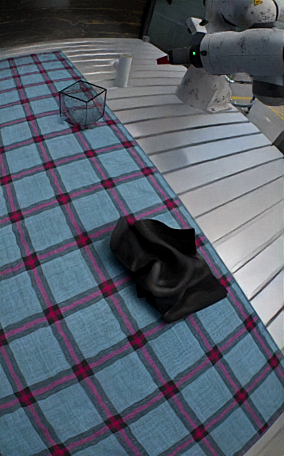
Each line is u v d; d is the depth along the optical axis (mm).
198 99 613
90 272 320
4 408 196
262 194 509
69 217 354
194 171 483
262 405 269
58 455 183
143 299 319
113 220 372
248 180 520
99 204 381
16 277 286
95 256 334
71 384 237
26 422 195
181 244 345
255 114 2740
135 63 726
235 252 403
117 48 783
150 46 894
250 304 356
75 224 351
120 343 281
